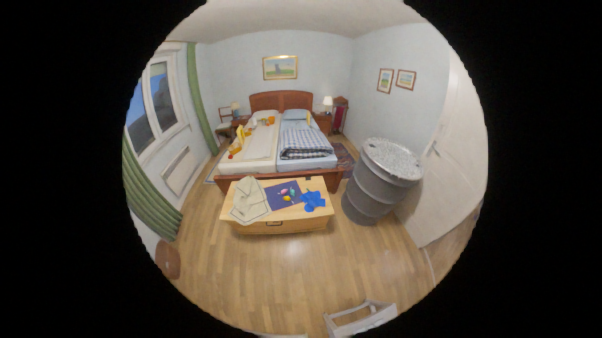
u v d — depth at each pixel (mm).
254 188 1002
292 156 1189
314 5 686
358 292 555
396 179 663
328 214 835
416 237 813
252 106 2418
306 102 2566
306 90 2442
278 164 1176
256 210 827
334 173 1275
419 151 1002
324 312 417
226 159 1167
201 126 1617
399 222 1104
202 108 1553
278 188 1022
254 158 1184
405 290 375
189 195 1282
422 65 643
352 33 1436
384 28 852
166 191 854
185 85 1110
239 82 2070
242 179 1044
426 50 467
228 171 1133
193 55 902
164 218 621
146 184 449
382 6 352
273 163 1173
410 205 985
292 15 967
